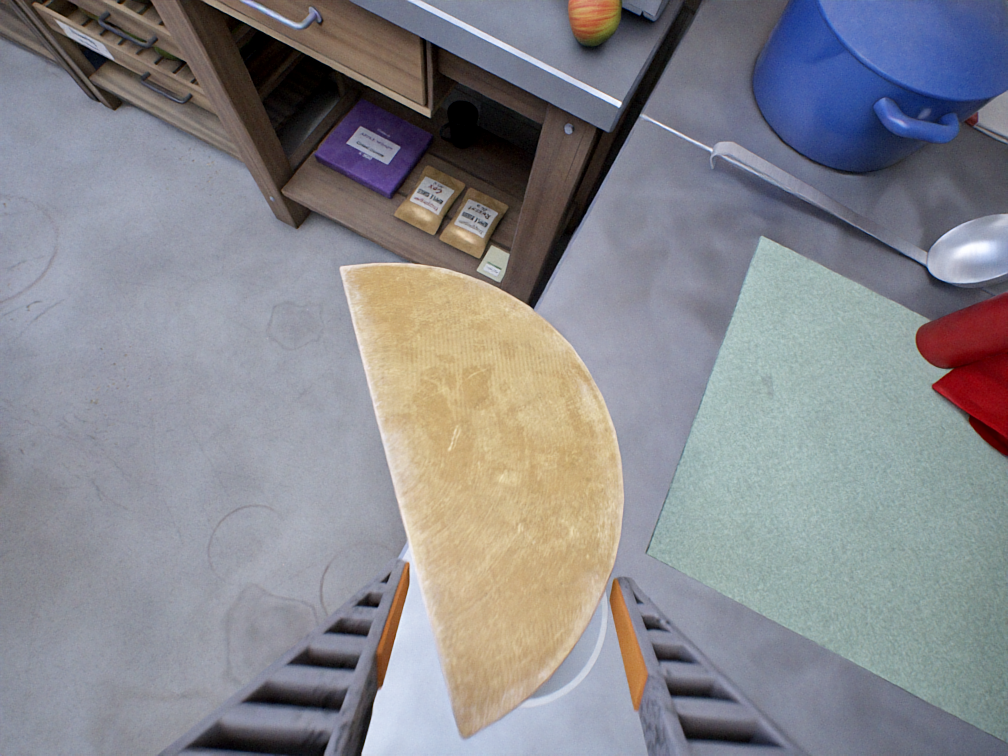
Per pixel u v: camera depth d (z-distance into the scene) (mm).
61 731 1016
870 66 438
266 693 89
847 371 467
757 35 600
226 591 1130
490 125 1438
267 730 81
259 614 1124
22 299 1271
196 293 1334
